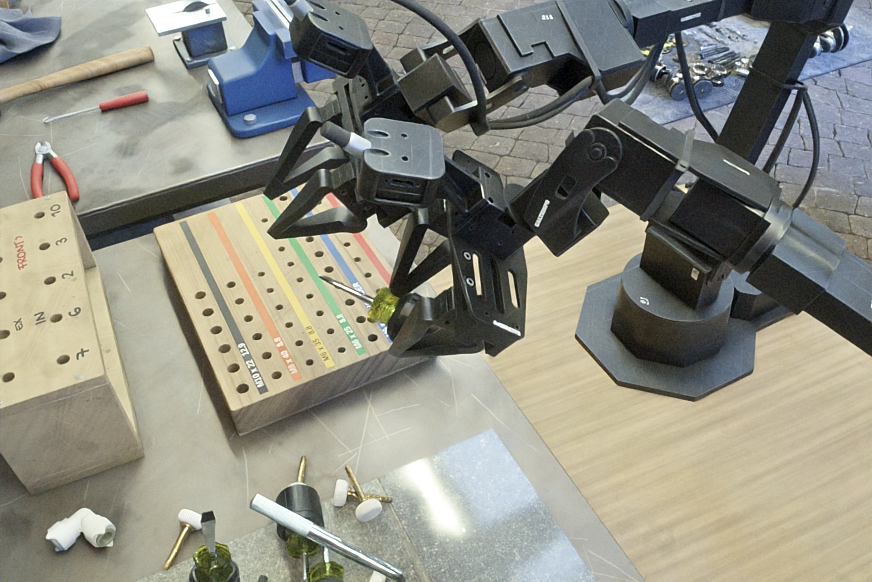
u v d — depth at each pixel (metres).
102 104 1.229
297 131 0.631
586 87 0.566
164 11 1.308
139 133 1.190
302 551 0.672
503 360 0.962
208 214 0.982
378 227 1.020
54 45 1.401
